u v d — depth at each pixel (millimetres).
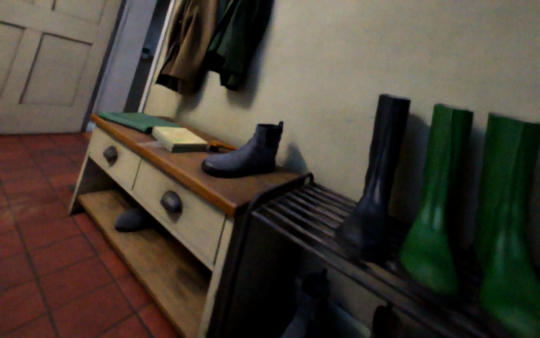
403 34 807
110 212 969
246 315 680
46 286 708
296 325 610
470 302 416
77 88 1965
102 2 2021
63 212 1034
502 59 656
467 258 553
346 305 729
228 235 572
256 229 658
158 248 837
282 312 789
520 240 438
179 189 692
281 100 1011
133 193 815
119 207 1014
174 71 1183
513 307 347
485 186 518
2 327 587
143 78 2685
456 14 737
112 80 2198
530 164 468
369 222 504
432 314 622
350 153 817
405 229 627
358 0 920
